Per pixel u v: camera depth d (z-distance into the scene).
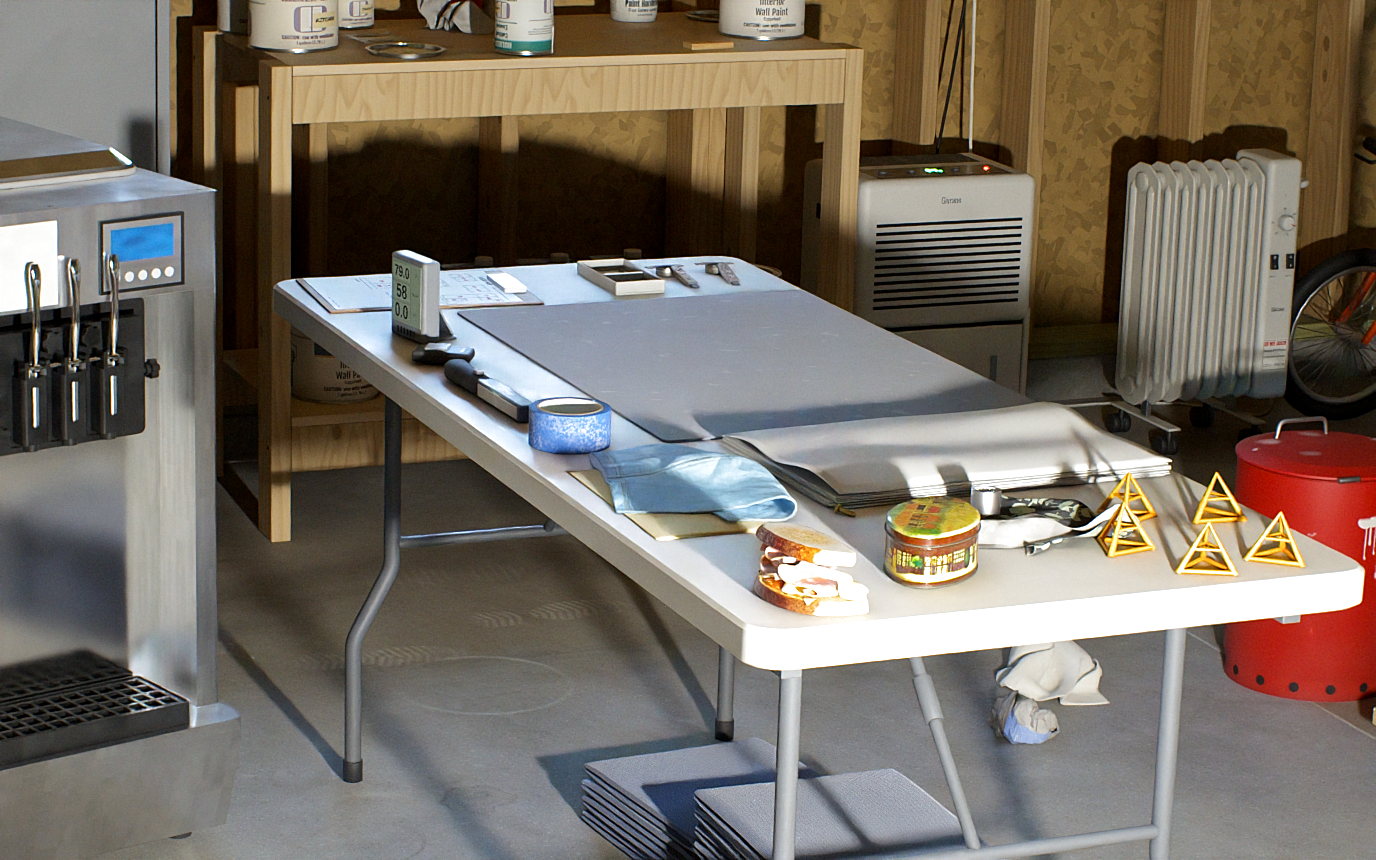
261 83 6.156
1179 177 7.067
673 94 6.406
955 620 3.566
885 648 3.541
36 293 4.446
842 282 6.646
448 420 4.336
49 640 4.713
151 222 4.559
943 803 5.093
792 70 6.490
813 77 6.511
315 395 6.376
